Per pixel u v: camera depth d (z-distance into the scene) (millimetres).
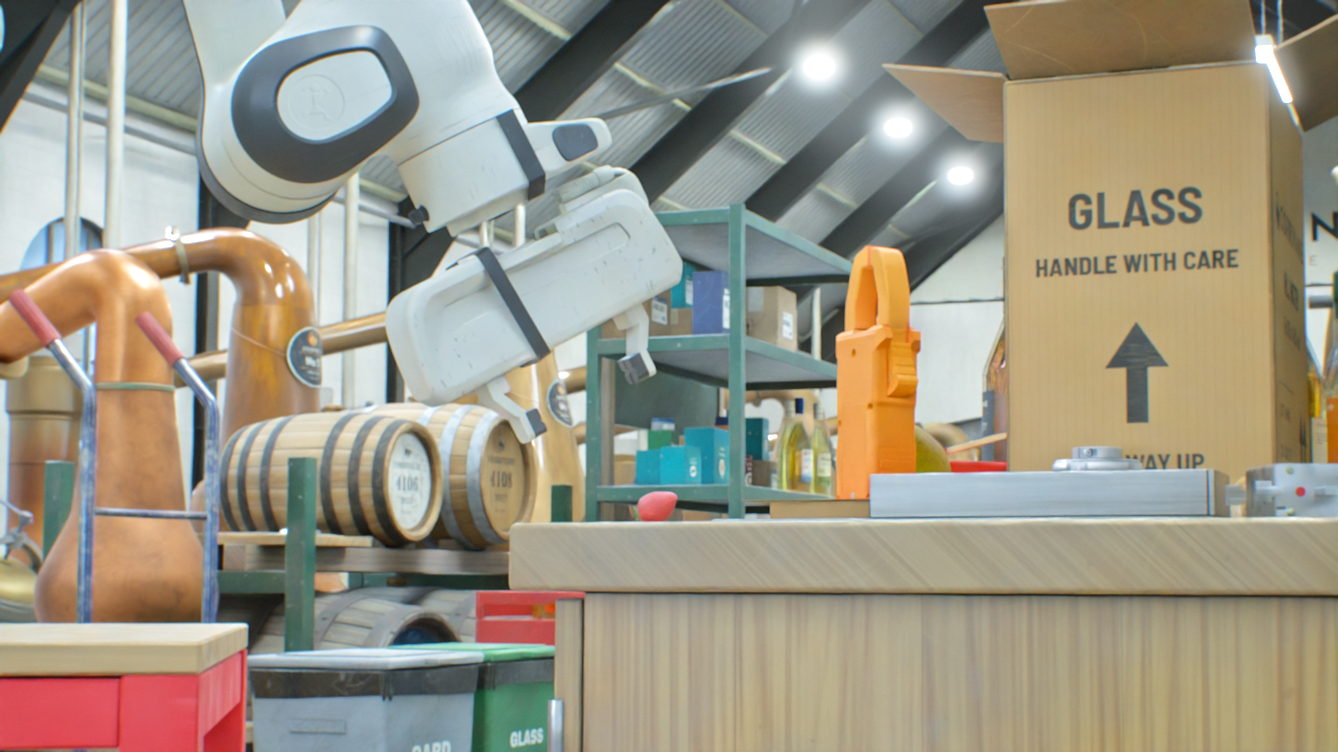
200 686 1015
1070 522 1105
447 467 5553
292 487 4615
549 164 1316
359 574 6119
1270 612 1073
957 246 39791
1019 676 1118
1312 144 37261
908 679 1140
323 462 5195
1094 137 1435
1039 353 1437
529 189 1306
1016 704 1117
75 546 4279
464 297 1304
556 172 1354
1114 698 1099
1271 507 1098
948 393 39215
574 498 17767
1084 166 1436
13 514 16807
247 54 1359
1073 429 1424
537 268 1329
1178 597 1091
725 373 6435
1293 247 1538
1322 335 36839
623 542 1196
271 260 14318
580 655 1214
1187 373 1400
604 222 1351
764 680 1169
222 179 1338
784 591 1161
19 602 10137
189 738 1004
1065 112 1444
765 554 1165
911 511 1214
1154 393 1406
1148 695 1092
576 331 1334
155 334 3856
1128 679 1097
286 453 5245
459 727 4055
